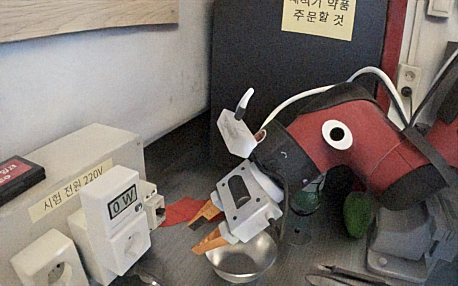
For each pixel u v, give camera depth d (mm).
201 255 503
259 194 378
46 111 420
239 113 364
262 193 375
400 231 459
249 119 688
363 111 333
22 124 381
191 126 860
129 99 612
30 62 368
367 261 474
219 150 760
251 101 668
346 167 630
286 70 604
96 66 500
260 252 500
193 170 777
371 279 439
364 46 514
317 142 356
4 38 306
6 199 267
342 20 512
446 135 246
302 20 546
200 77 885
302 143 363
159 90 707
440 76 252
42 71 393
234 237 373
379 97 540
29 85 377
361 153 324
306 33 554
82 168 355
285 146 355
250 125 694
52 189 312
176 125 798
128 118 624
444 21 717
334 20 519
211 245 396
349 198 564
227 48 640
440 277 607
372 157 311
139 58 608
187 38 764
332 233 565
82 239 343
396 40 481
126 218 336
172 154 794
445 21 716
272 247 473
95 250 340
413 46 784
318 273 469
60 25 382
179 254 501
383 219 496
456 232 378
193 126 871
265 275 466
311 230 574
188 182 722
